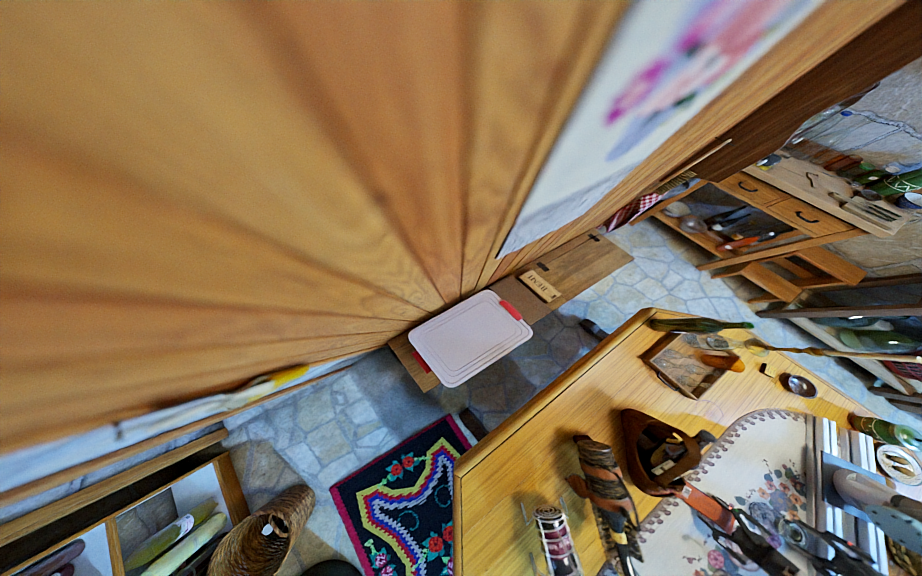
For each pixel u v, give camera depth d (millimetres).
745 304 1706
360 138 121
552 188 336
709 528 626
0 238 84
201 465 1108
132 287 130
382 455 1250
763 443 717
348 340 597
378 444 1272
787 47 341
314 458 1238
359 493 1172
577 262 1344
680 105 301
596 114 212
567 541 537
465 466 677
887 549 617
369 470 1213
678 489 586
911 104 975
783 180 1153
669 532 621
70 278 108
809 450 706
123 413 272
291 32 76
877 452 704
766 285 1549
